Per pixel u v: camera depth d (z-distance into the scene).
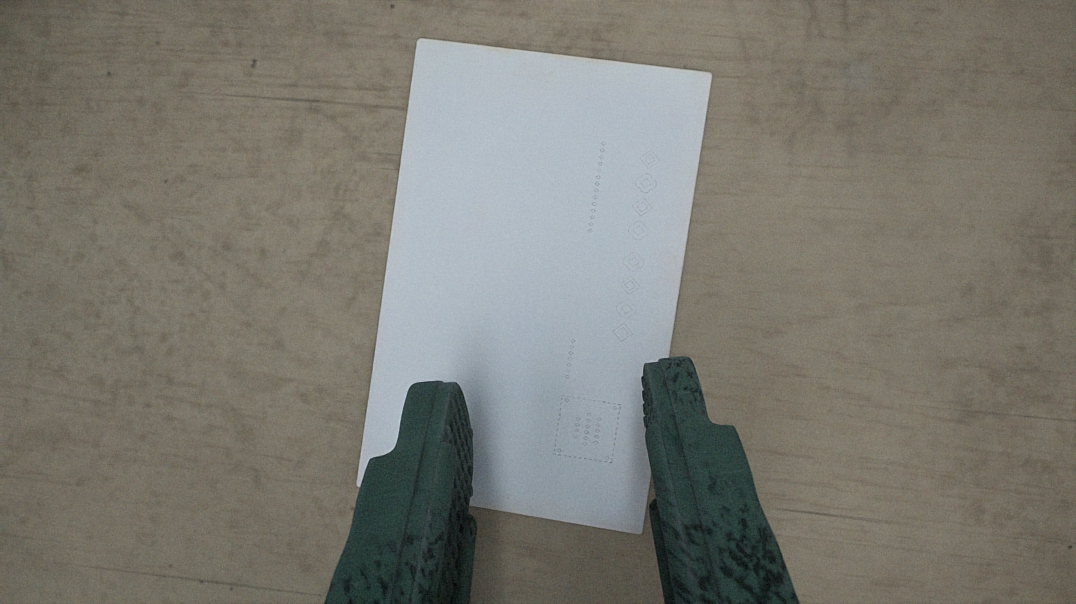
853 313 0.185
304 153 0.196
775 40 0.185
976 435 0.183
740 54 0.186
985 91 0.181
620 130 0.188
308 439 0.198
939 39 0.181
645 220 0.188
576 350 0.191
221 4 0.197
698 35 0.186
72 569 0.205
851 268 0.185
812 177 0.185
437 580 0.105
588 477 0.191
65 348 0.203
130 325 0.202
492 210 0.192
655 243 0.188
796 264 0.186
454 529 0.129
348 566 0.105
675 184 0.187
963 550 0.184
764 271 0.187
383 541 0.108
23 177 0.203
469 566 0.130
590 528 0.192
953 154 0.182
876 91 0.183
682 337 0.189
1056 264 0.181
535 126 0.190
